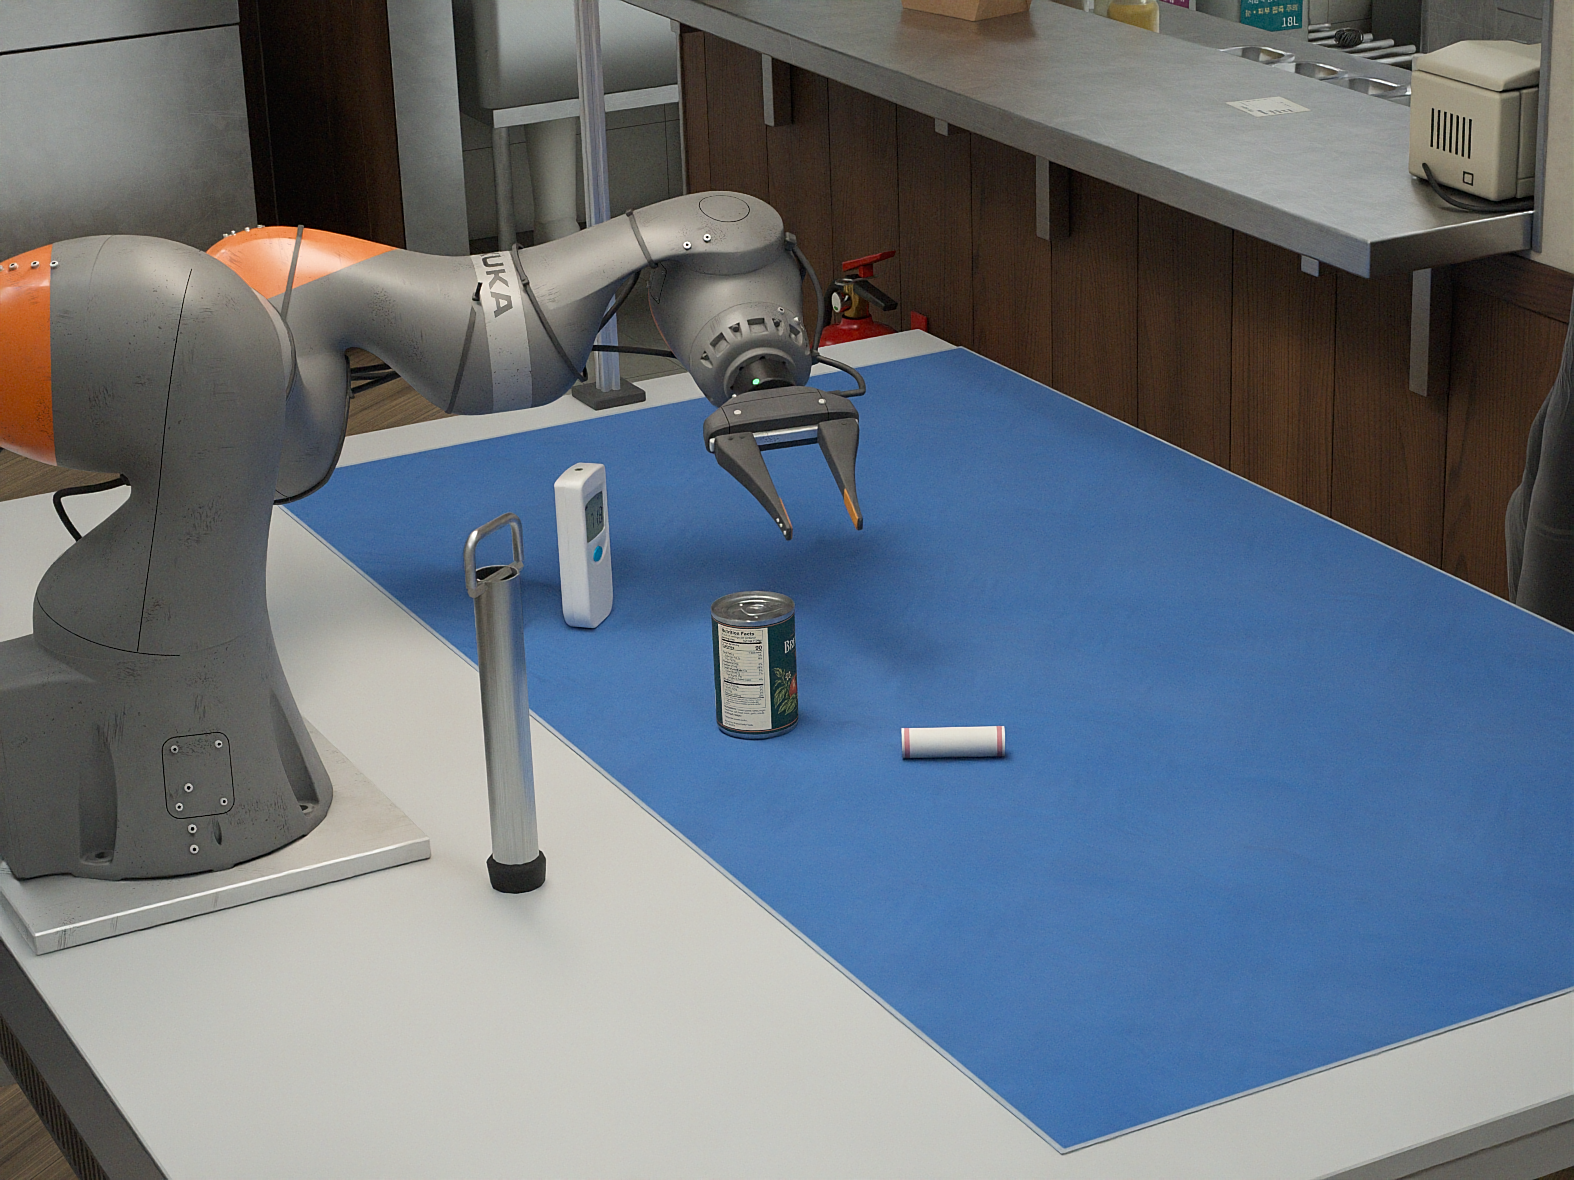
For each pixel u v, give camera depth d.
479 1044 2.151
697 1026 2.164
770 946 2.267
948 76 3.877
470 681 2.738
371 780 2.555
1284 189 3.318
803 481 3.181
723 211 2.760
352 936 2.305
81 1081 2.130
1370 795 2.460
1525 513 3.174
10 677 2.342
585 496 2.787
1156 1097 2.053
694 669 2.741
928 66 3.934
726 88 4.822
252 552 2.363
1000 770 2.527
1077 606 2.845
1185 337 3.826
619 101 6.585
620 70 6.545
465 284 2.735
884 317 4.507
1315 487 3.644
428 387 2.756
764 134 4.736
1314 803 2.451
